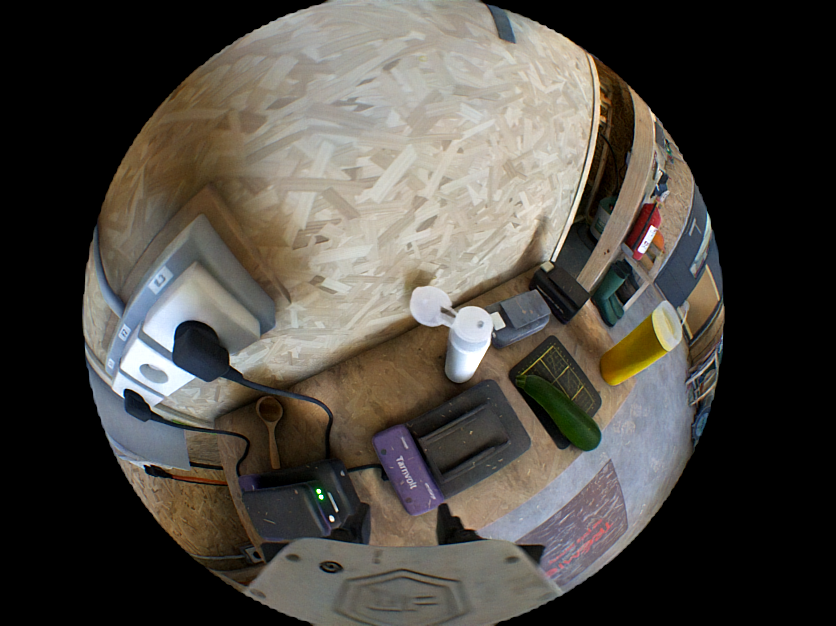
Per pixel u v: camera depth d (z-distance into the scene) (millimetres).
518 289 421
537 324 338
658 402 709
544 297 379
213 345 121
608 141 900
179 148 59
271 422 311
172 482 286
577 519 541
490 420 248
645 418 710
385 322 365
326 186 162
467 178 212
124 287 75
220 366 123
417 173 187
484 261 355
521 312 343
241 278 148
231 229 130
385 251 251
